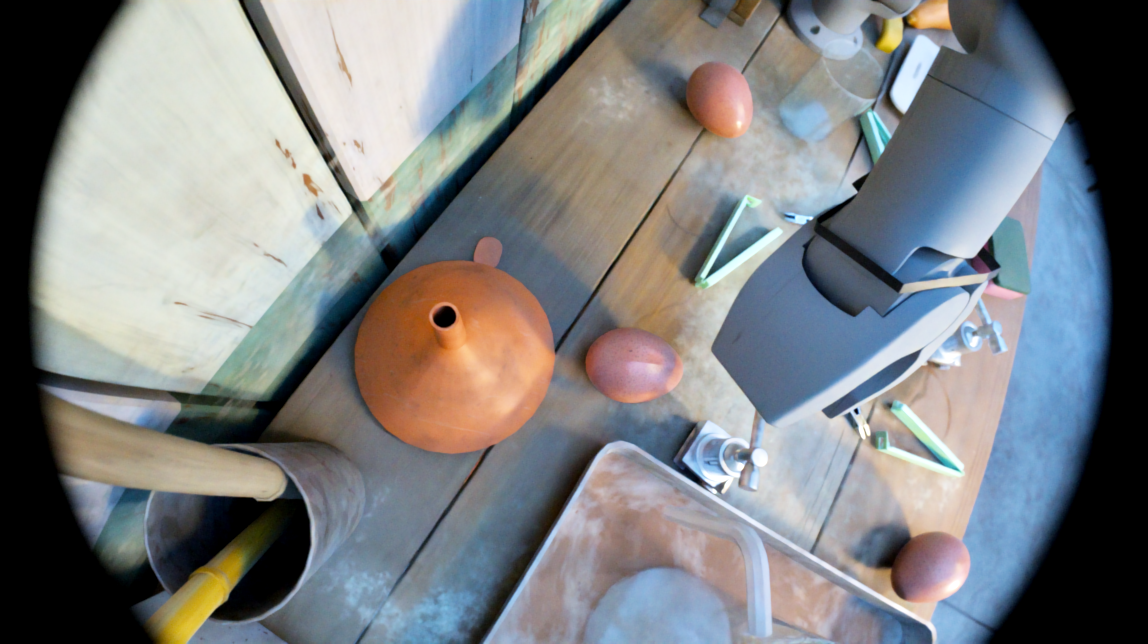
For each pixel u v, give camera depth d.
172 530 0.219
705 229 0.445
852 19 0.498
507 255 0.403
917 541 0.376
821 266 0.245
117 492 0.223
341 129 0.235
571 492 0.357
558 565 0.347
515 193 0.418
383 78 0.240
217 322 0.236
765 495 0.392
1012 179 0.173
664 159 0.456
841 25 0.510
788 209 0.468
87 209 0.129
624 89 0.468
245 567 0.225
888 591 0.390
